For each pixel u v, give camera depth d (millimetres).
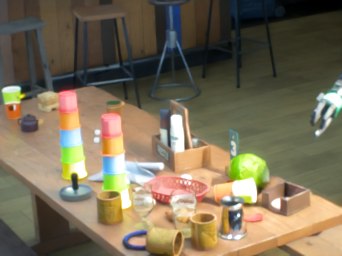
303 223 3188
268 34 7379
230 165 3486
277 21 9337
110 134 3288
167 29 7667
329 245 3673
